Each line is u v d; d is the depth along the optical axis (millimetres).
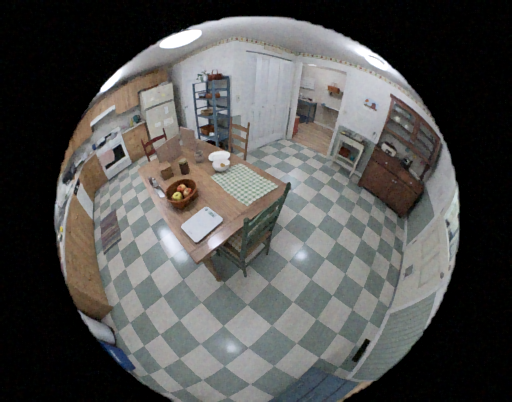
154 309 1117
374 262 1540
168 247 1580
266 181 1172
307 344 1019
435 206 1012
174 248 1580
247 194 1075
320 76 3351
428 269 761
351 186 2457
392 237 1782
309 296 1331
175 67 1950
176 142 1309
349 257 1597
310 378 624
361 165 2558
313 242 1721
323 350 958
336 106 3839
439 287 384
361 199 2259
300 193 2225
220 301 1277
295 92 2494
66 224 628
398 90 921
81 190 1323
